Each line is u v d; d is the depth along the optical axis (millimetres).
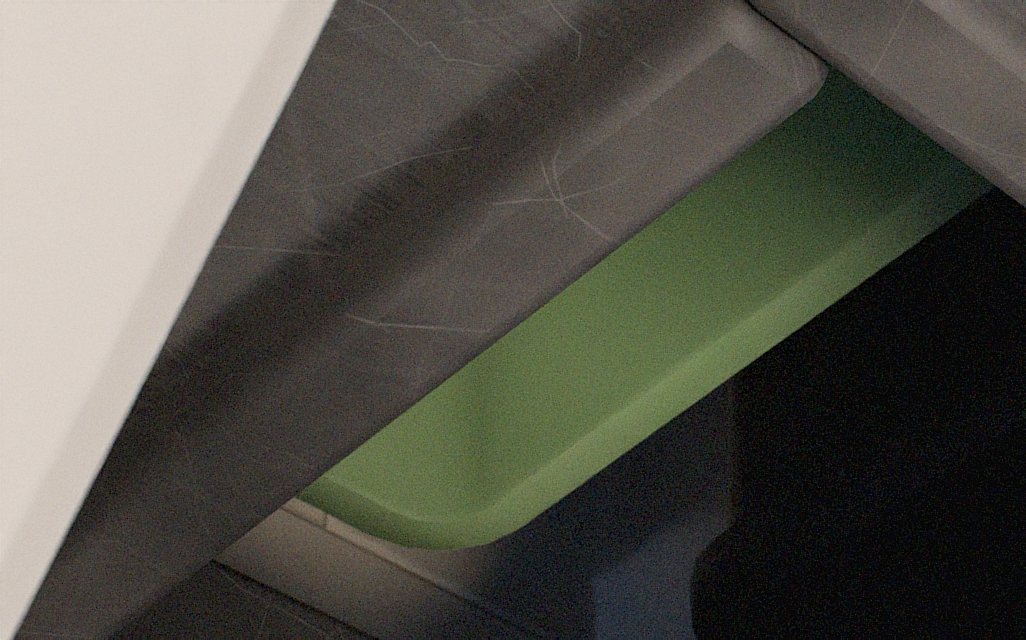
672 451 1214
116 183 59
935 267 885
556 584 1099
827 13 322
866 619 944
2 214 55
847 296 913
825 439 880
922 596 979
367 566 1018
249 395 363
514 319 356
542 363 833
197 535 381
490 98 342
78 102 56
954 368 850
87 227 58
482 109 344
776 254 772
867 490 833
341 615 993
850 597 944
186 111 61
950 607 990
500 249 346
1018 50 331
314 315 357
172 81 59
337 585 1000
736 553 863
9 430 59
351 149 347
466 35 335
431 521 823
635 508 1169
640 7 334
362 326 354
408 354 358
